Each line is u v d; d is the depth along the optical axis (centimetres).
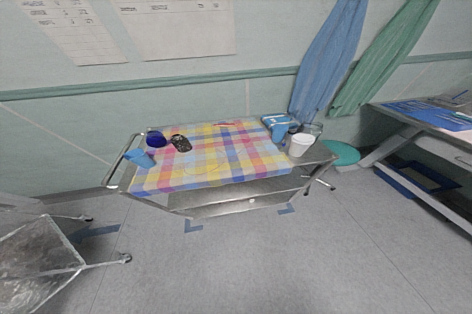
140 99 74.3
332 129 129.3
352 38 61.2
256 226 115.2
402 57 72.8
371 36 68.0
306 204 127.7
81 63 57.1
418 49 77.9
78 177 123.3
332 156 55.8
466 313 76.1
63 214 131.1
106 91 67.7
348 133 140.1
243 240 107.8
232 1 49.9
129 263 100.0
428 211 118.1
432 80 99.4
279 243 105.2
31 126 76.4
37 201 141.5
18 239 84.1
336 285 86.7
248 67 70.2
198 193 84.4
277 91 84.8
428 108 89.8
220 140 67.6
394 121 136.3
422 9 57.6
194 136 71.4
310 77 74.2
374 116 123.6
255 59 67.6
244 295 85.2
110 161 112.6
